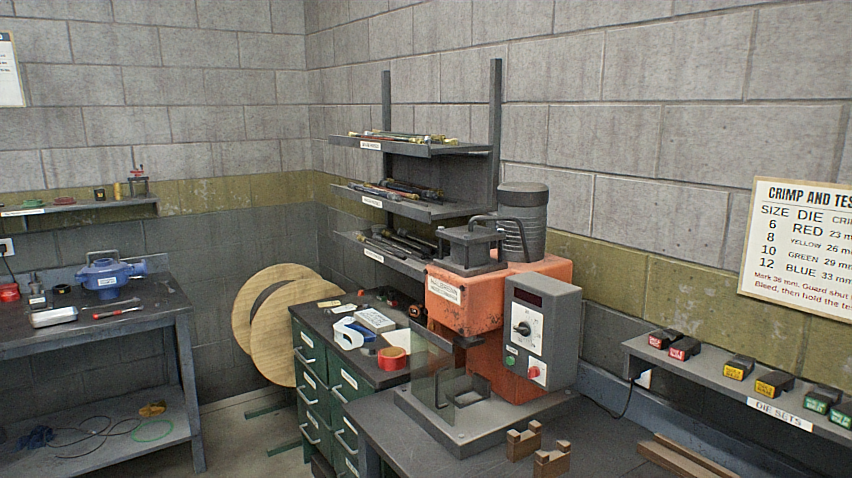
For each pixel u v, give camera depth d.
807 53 1.114
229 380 3.423
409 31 2.311
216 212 3.170
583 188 1.650
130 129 2.840
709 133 1.305
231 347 3.389
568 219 1.717
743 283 1.280
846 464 1.162
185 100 2.954
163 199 2.996
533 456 1.431
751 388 1.177
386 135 2.174
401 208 1.962
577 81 1.610
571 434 1.525
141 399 3.009
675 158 1.387
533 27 1.723
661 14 1.363
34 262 2.729
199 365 3.298
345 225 3.146
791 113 1.153
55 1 2.562
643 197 1.481
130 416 2.846
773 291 1.227
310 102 3.316
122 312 2.424
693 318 1.410
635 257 1.530
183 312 2.498
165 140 2.941
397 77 2.442
